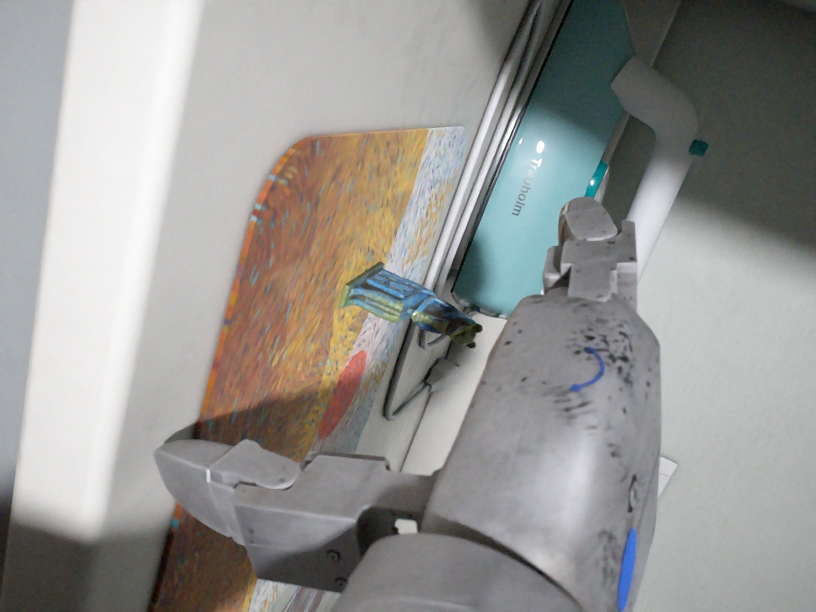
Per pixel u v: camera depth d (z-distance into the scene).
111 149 0.165
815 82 0.612
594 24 0.528
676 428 0.741
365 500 0.165
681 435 0.741
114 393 0.189
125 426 0.198
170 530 0.259
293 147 0.218
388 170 0.311
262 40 0.179
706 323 0.700
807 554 0.730
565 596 0.120
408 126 0.319
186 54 0.155
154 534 0.249
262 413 0.293
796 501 0.718
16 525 0.218
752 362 0.695
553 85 0.534
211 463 0.188
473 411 0.155
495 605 0.114
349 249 0.307
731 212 0.664
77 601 0.221
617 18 0.529
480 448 0.147
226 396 0.249
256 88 0.186
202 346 0.221
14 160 0.209
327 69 0.220
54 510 0.210
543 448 0.141
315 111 0.225
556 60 0.532
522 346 0.163
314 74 0.213
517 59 0.476
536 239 0.560
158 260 0.178
